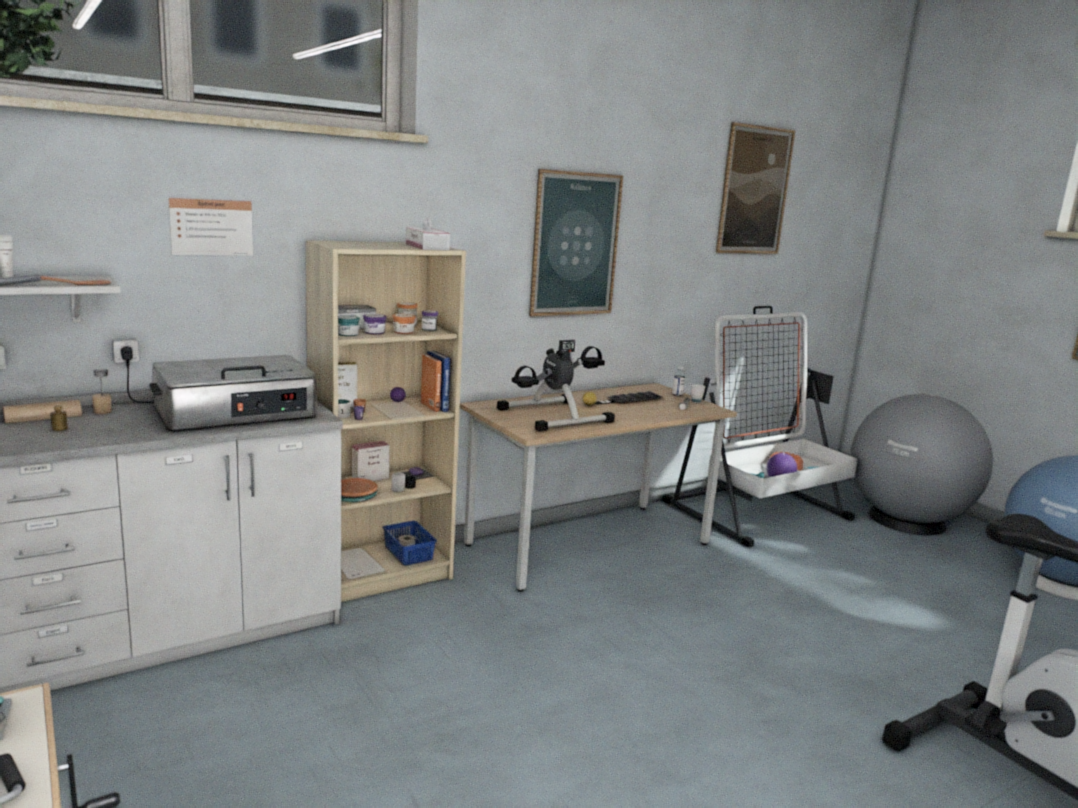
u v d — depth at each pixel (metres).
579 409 3.931
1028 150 4.495
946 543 4.514
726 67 4.275
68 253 2.879
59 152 2.787
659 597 3.701
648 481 4.640
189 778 2.434
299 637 3.195
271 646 3.123
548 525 4.387
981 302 4.790
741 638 3.408
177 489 2.795
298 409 3.002
